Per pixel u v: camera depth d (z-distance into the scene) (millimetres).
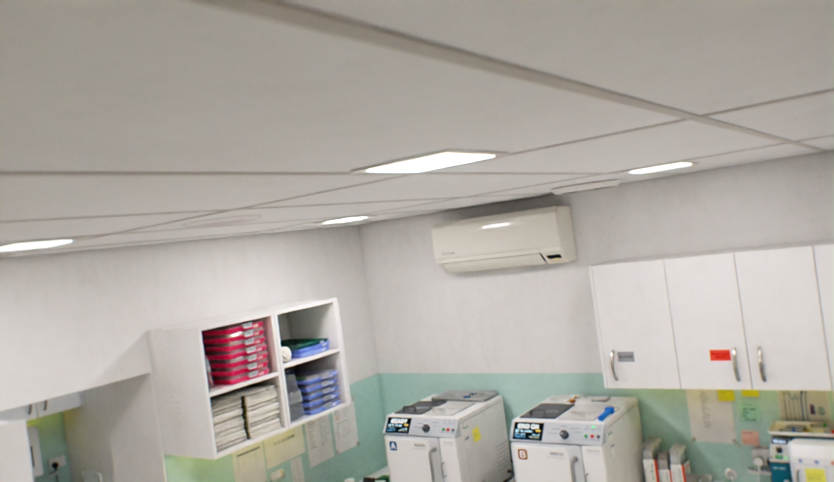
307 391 3718
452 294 4372
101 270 3234
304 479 4090
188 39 465
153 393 3379
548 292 4005
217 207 1820
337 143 1004
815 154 3210
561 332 3976
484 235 3970
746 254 3098
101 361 3185
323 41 509
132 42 456
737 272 3124
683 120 1260
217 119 731
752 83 966
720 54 744
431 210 3950
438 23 504
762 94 1086
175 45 474
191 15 422
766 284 3061
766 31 666
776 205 3315
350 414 4464
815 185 3219
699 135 1617
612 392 3825
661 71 794
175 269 3554
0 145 716
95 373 3156
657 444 3607
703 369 3235
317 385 3762
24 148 747
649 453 3533
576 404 3711
